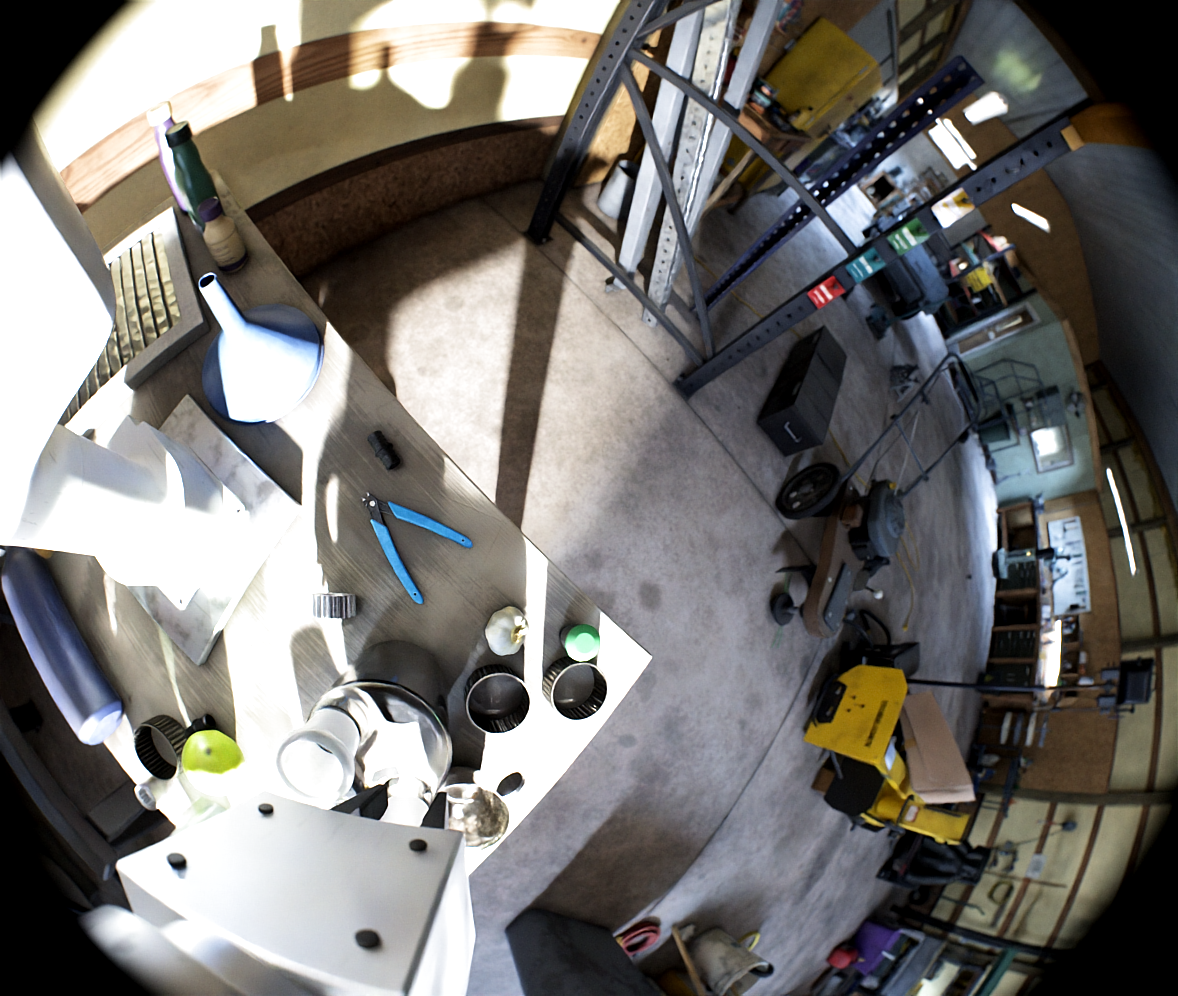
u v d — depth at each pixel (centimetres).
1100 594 231.5
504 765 32.6
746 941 110.1
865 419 239.7
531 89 98.1
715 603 144.4
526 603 37.7
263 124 44.6
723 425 167.6
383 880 5.7
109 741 13.2
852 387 241.4
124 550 14.1
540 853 94.4
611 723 116.5
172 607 21.3
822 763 154.4
